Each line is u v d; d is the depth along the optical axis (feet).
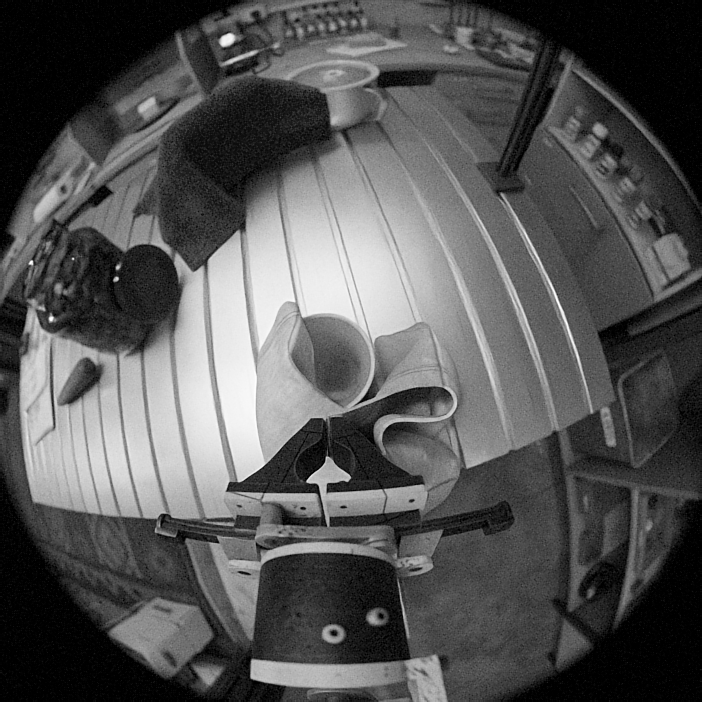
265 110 0.920
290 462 0.461
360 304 1.048
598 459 2.326
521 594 2.702
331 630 0.176
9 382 3.928
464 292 1.053
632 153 1.640
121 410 1.056
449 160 1.174
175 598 2.955
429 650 2.605
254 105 0.851
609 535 2.290
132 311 0.861
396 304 1.033
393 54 1.622
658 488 1.121
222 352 1.048
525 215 1.082
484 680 2.239
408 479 0.381
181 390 1.031
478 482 3.167
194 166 0.857
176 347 1.071
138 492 0.953
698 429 1.245
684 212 1.266
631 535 1.334
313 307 1.054
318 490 0.372
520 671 2.172
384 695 2.345
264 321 1.059
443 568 2.952
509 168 1.033
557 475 3.063
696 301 1.529
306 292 1.069
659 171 1.360
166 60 1.239
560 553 2.781
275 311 1.063
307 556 0.261
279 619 0.194
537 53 0.400
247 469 0.952
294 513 0.363
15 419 4.004
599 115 1.698
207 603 2.940
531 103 0.625
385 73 2.711
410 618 2.798
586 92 1.408
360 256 1.084
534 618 2.533
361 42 1.582
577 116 1.659
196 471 0.960
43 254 0.578
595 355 0.932
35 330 1.262
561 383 0.926
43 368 1.093
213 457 0.968
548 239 1.050
